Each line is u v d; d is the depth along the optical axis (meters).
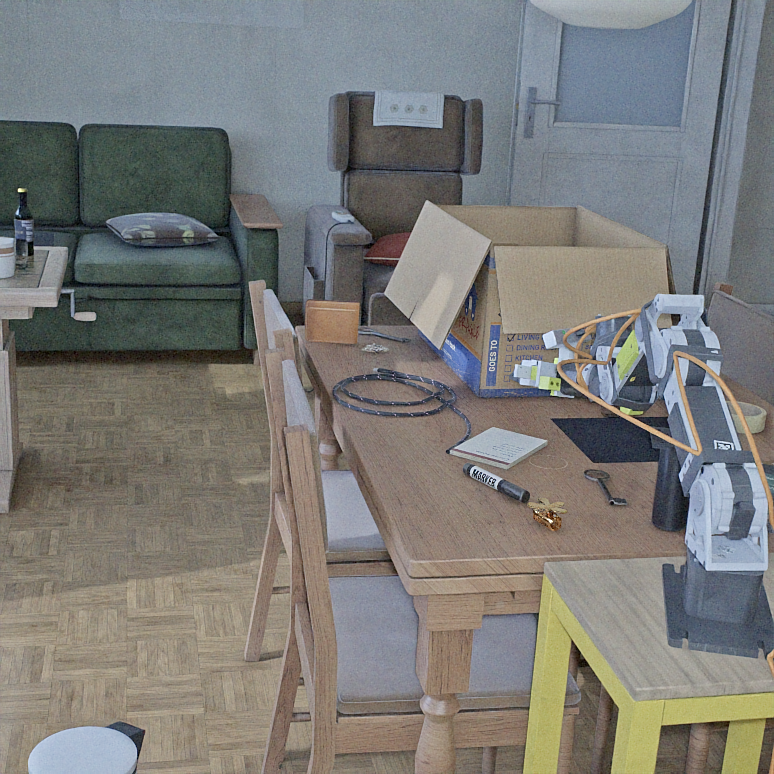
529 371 1.985
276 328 2.312
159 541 3.356
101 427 4.193
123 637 2.852
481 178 5.799
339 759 2.441
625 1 1.906
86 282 4.703
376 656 1.928
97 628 2.885
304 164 5.612
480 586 1.639
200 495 3.676
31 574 3.129
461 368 2.385
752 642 1.422
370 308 4.476
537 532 1.717
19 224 3.636
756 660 1.403
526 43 5.453
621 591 1.552
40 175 5.179
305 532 1.719
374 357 2.511
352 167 5.037
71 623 2.901
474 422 2.154
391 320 4.493
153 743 2.459
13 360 3.637
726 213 5.889
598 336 1.934
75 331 4.772
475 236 2.272
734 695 1.362
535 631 2.052
